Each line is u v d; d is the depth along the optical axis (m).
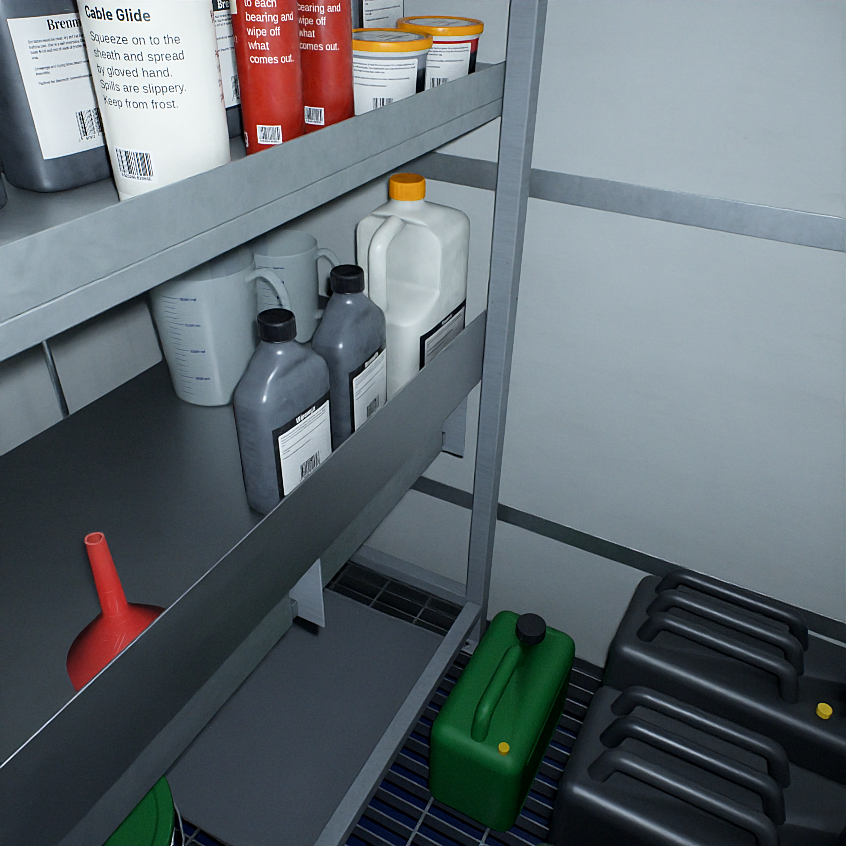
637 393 1.140
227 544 0.821
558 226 1.069
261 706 1.351
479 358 1.141
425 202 0.991
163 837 0.923
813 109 0.862
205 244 0.547
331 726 1.321
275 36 0.602
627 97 0.945
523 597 1.476
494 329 1.119
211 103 0.538
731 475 1.135
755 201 0.935
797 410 1.040
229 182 0.552
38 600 0.751
